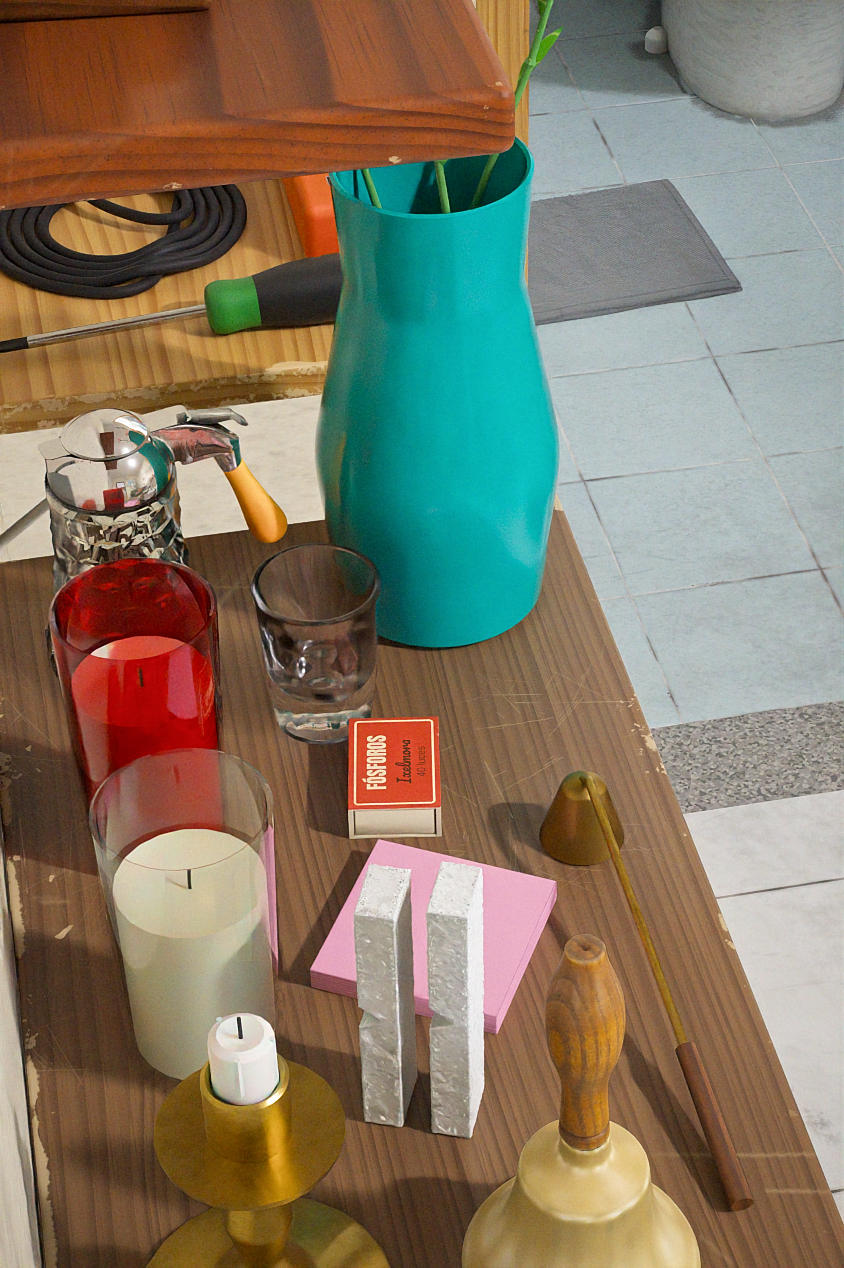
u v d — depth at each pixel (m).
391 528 1.108
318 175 1.300
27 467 1.996
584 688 1.137
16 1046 0.951
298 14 0.634
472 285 1.047
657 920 1.028
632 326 3.000
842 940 2.246
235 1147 0.816
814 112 3.378
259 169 0.602
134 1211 0.923
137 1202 0.927
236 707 1.132
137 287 1.277
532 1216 0.863
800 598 2.609
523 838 1.065
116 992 1.005
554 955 1.015
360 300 1.066
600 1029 0.807
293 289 1.236
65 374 1.228
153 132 0.592
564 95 3.432
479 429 1.083
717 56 3.352
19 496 2.012
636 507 2.732
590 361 2.946
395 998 0.905
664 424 2.847
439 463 1.086
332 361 1.101
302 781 1.095
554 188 3.246
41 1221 0.922
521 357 1.084
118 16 0.635
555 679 1.142
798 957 2.232
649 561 2.661
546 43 1.053
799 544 2.677
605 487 2.760
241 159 0.600
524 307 1.081
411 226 1.023
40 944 1.025
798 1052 2.150
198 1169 0.819
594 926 1.026
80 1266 0.906
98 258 1.297
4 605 1.190
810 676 2.516
